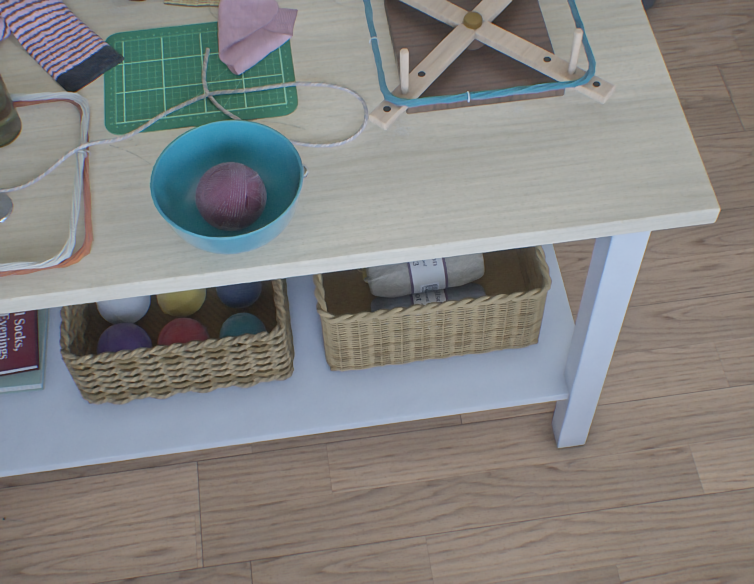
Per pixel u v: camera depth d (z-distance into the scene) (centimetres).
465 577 182.3
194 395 179.9
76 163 132.3
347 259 127.7
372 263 129.1
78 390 177.6
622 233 131.5
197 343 168.3
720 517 187.4
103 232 129.5
